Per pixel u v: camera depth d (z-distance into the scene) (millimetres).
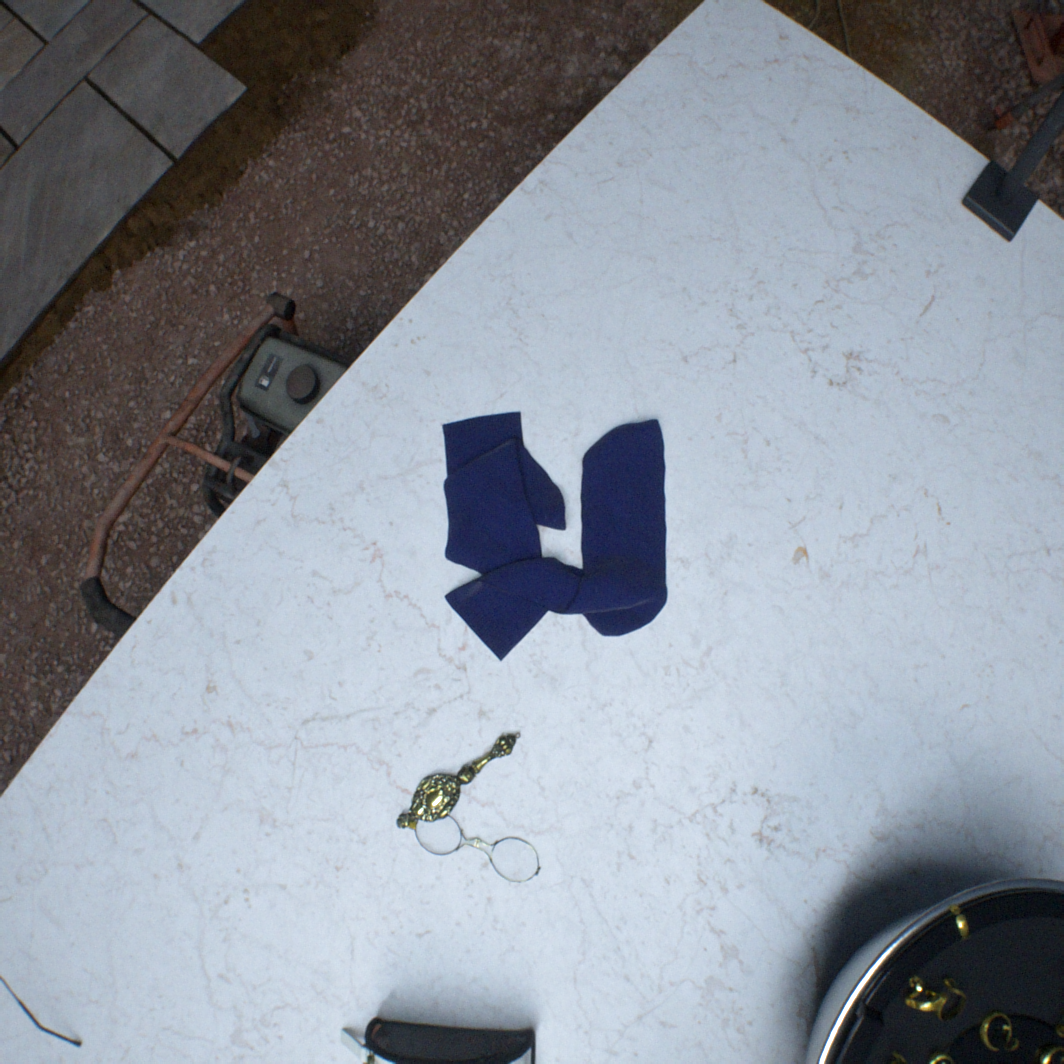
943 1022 358
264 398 1124
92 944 514
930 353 589
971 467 563
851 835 502
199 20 1939
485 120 1813
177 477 1629
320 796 534
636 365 603
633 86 678
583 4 1908
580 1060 477
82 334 1748
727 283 616
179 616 576
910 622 536
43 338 1735
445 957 500
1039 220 616
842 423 579
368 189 1791
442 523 580
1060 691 514
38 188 1826
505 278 631
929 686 524
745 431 582
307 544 583
